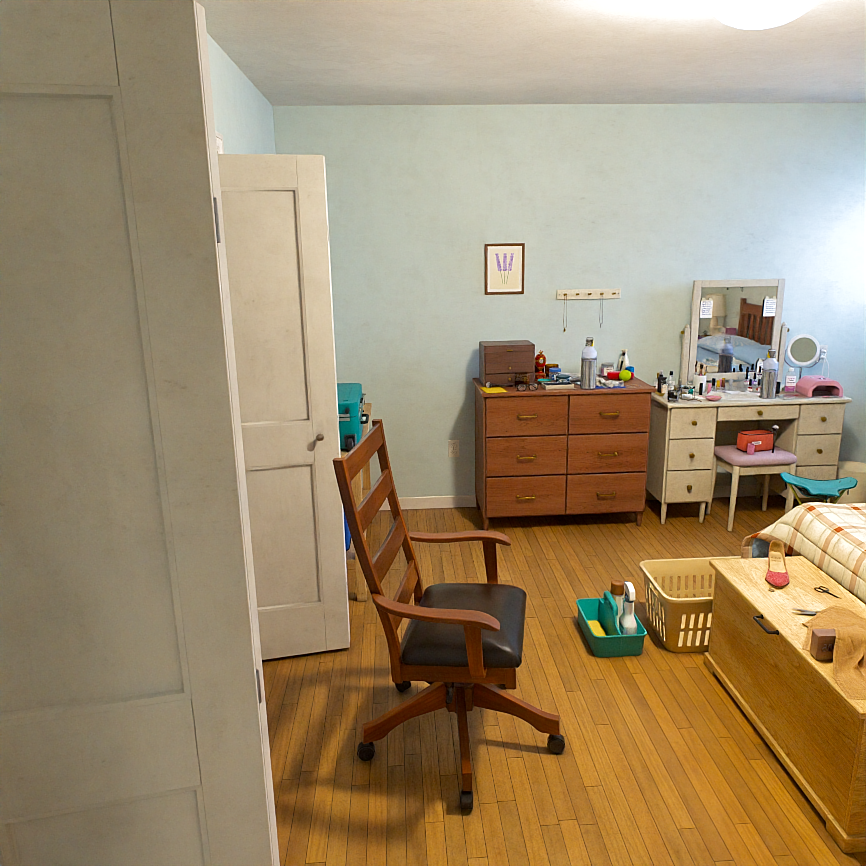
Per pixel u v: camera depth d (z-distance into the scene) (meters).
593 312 4.450
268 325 2.684
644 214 4.322
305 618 2.994
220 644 1.104
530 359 4.198
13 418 0.968
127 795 1.128
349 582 3.696
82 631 1.060
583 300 4.428
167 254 0.955
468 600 2.441
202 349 0.994
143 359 0.985
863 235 4.438
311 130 4.087
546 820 2.165
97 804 1.121
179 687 1.116
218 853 1.192
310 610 2.990
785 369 4.622
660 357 4.549
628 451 4.185
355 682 2.857
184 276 0.966
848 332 4.587
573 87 3.679
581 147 4.203
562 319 4.449
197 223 0.954
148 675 1.100
